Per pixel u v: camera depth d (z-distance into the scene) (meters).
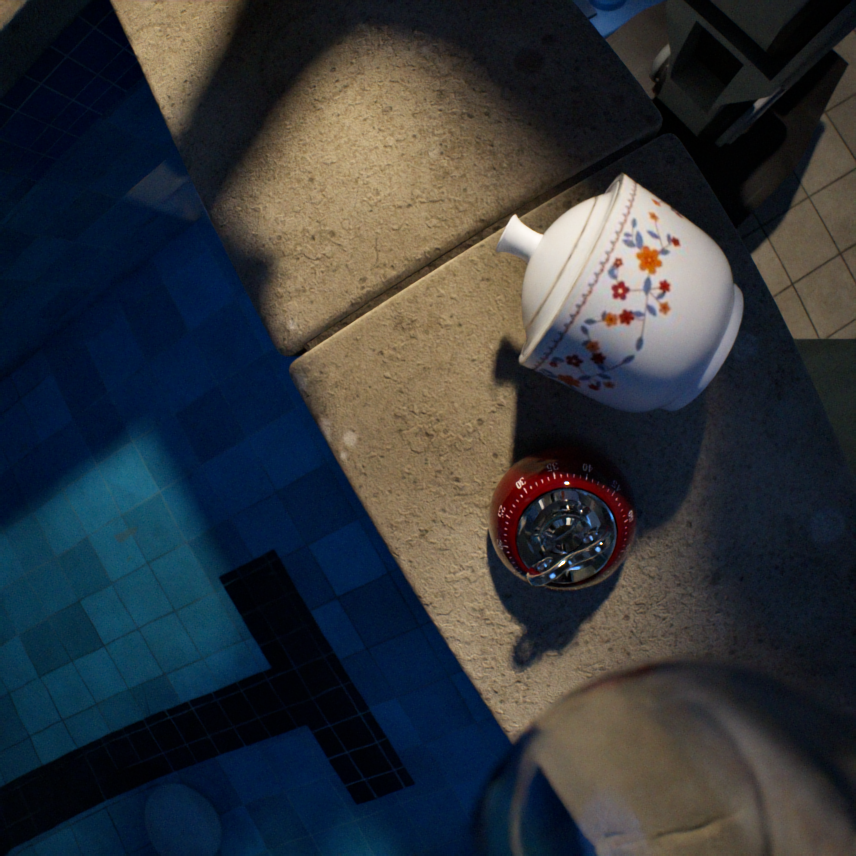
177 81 0.340
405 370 0.315
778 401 0.267
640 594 0.292
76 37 0.449
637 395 0.212
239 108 0.330
